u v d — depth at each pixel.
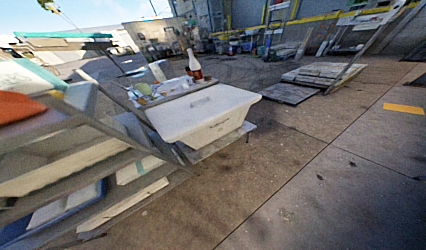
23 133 0.238
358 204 0.811
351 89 1.949
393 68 2.333
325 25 3.235
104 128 0.323
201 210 0.909
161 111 0.731
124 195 0.639
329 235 0.717
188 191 1.033
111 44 5.096
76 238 0.879
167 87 0.979
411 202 0.782
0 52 3.817
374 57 2.943
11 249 0.520
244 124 1.068
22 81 0.378
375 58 2.881
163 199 1.009
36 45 4.203
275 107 1.844
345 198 0.846
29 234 0.499
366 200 0.821
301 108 1.734
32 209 0.372
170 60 7.296
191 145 0.771
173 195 1.024
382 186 0.871
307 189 0.921
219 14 8.185
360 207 0.797
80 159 0.405
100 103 3.053
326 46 3.659
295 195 0.901
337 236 0.710
